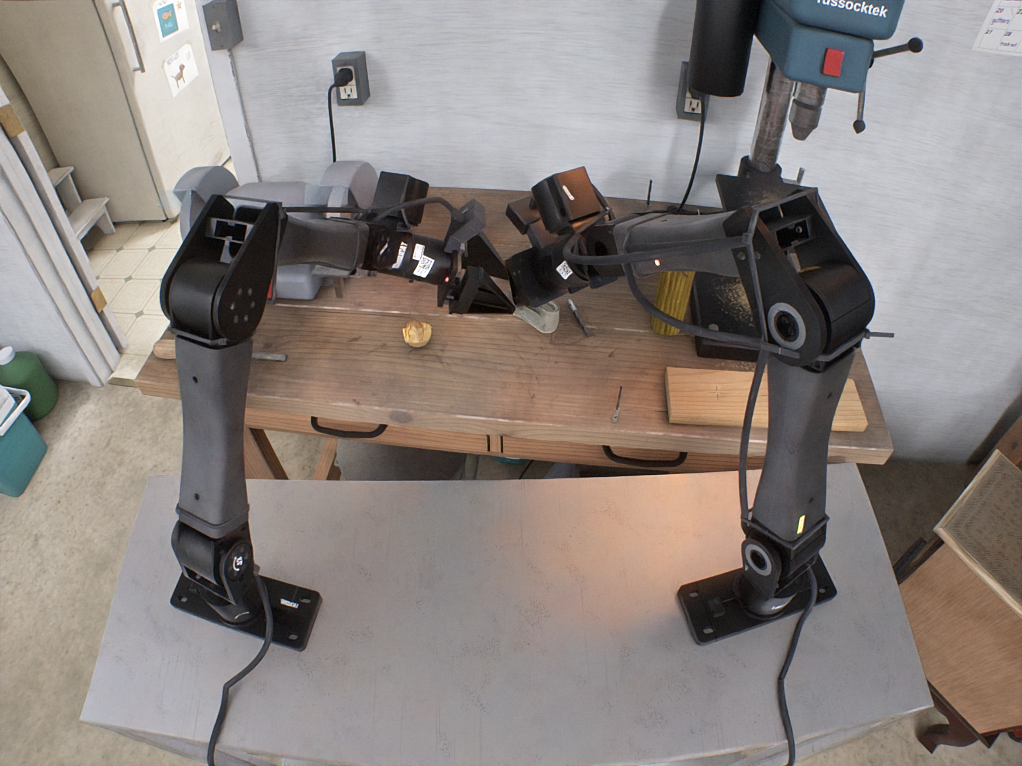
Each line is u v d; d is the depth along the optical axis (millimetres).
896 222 1180
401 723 568
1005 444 1505
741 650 617
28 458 1696
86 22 1941
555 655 622
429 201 735
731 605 645
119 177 2536
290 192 913
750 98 1046
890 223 1185
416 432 1000
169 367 911
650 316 984
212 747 525
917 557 1165
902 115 999
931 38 875
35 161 1501
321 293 1027
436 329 964
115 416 1916
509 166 1230
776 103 830
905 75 938
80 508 1651
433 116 1161
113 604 632
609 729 565
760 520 566
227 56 1063
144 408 1944
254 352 921
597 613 655
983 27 841
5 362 1727
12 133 1400
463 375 898
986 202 1089
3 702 1226
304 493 759
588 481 774
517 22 1000
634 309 995
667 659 615
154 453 1814
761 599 607
